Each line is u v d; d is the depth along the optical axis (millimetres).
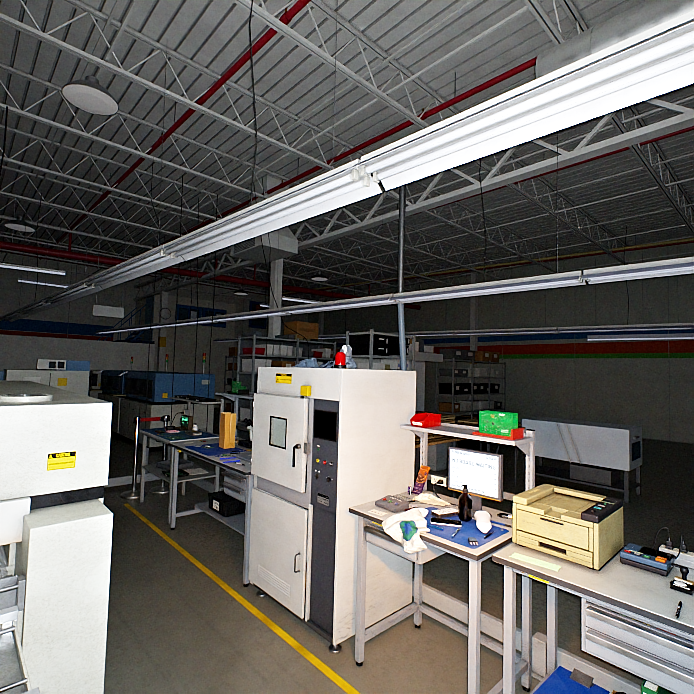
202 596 3146
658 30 1346
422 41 4924
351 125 6648
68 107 6242
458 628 2601
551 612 2204
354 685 2297
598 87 1537
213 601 3083
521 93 1577
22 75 5634
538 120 1699
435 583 3434
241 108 6288
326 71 5461
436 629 2818
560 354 13858
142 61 4957
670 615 1448
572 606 3145
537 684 2341
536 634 2466
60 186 9242
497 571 3672
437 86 5690
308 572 2711
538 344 14396
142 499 5265
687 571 1668
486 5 4420
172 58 5304
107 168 8332
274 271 9854
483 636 2506
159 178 8634
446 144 1985
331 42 4975
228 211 9434
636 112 6068
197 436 4893
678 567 1757
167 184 8993
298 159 7705
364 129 6749
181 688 2242
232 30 4838
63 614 1579
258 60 5325
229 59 5294
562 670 2130
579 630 2850
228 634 2706
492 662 2510
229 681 2302
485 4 4409
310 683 2303
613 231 11146
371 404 2750
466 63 5254
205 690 2233
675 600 1547
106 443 1883
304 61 5301
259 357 9097
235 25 4766
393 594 2862
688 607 1502
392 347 7099
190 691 2223
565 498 2109
